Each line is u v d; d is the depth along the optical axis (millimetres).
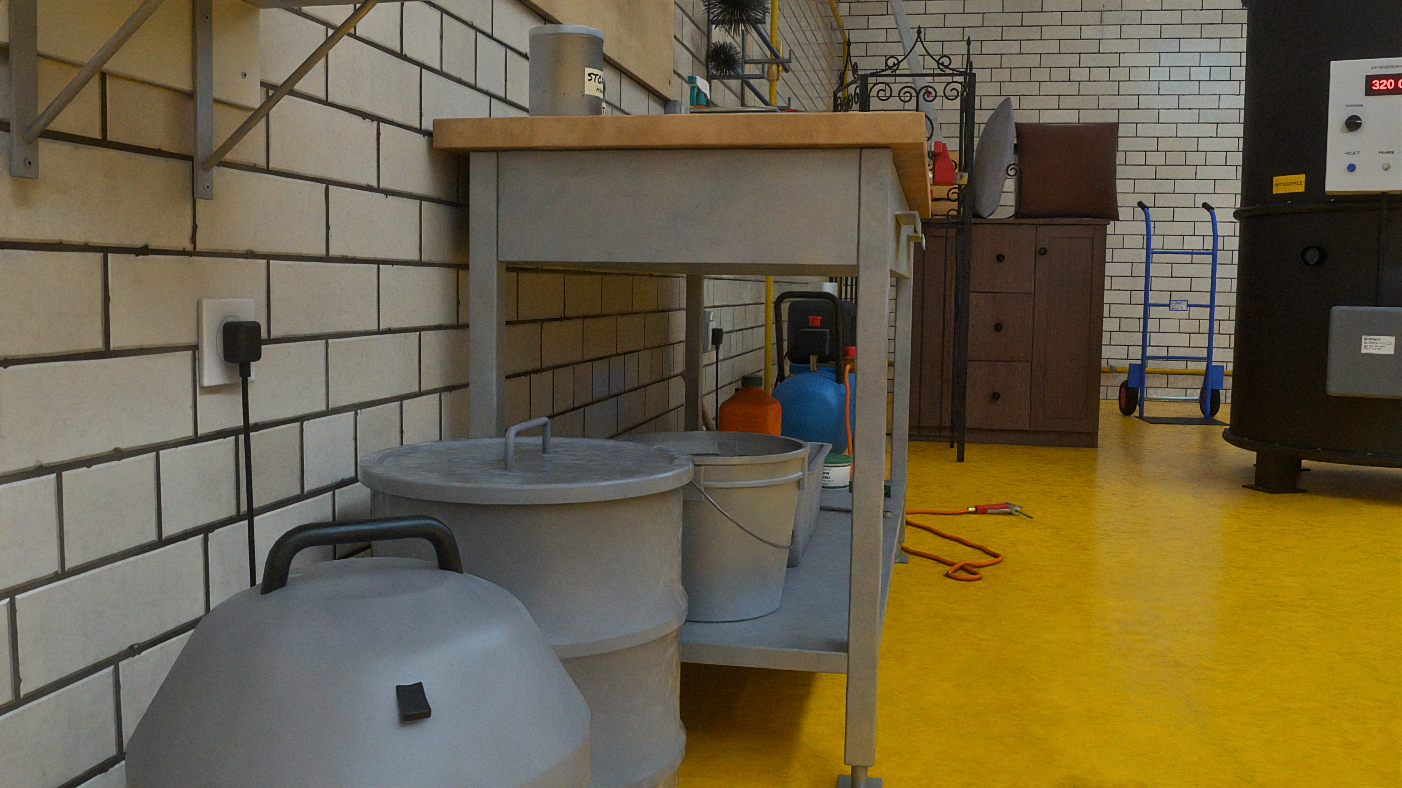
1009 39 7339
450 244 1642
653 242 1535
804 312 3793
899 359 2865
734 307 3962
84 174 923
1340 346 3509
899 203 1874
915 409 5193
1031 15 7301
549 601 1135
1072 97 7294
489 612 853
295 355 1249
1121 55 7216
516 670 831
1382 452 3706
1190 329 7267
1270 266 3963
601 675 1164
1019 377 5087
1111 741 1741
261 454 1190
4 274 844
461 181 1672
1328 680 2020
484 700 794
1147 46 7182
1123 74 7223
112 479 968
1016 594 2596
